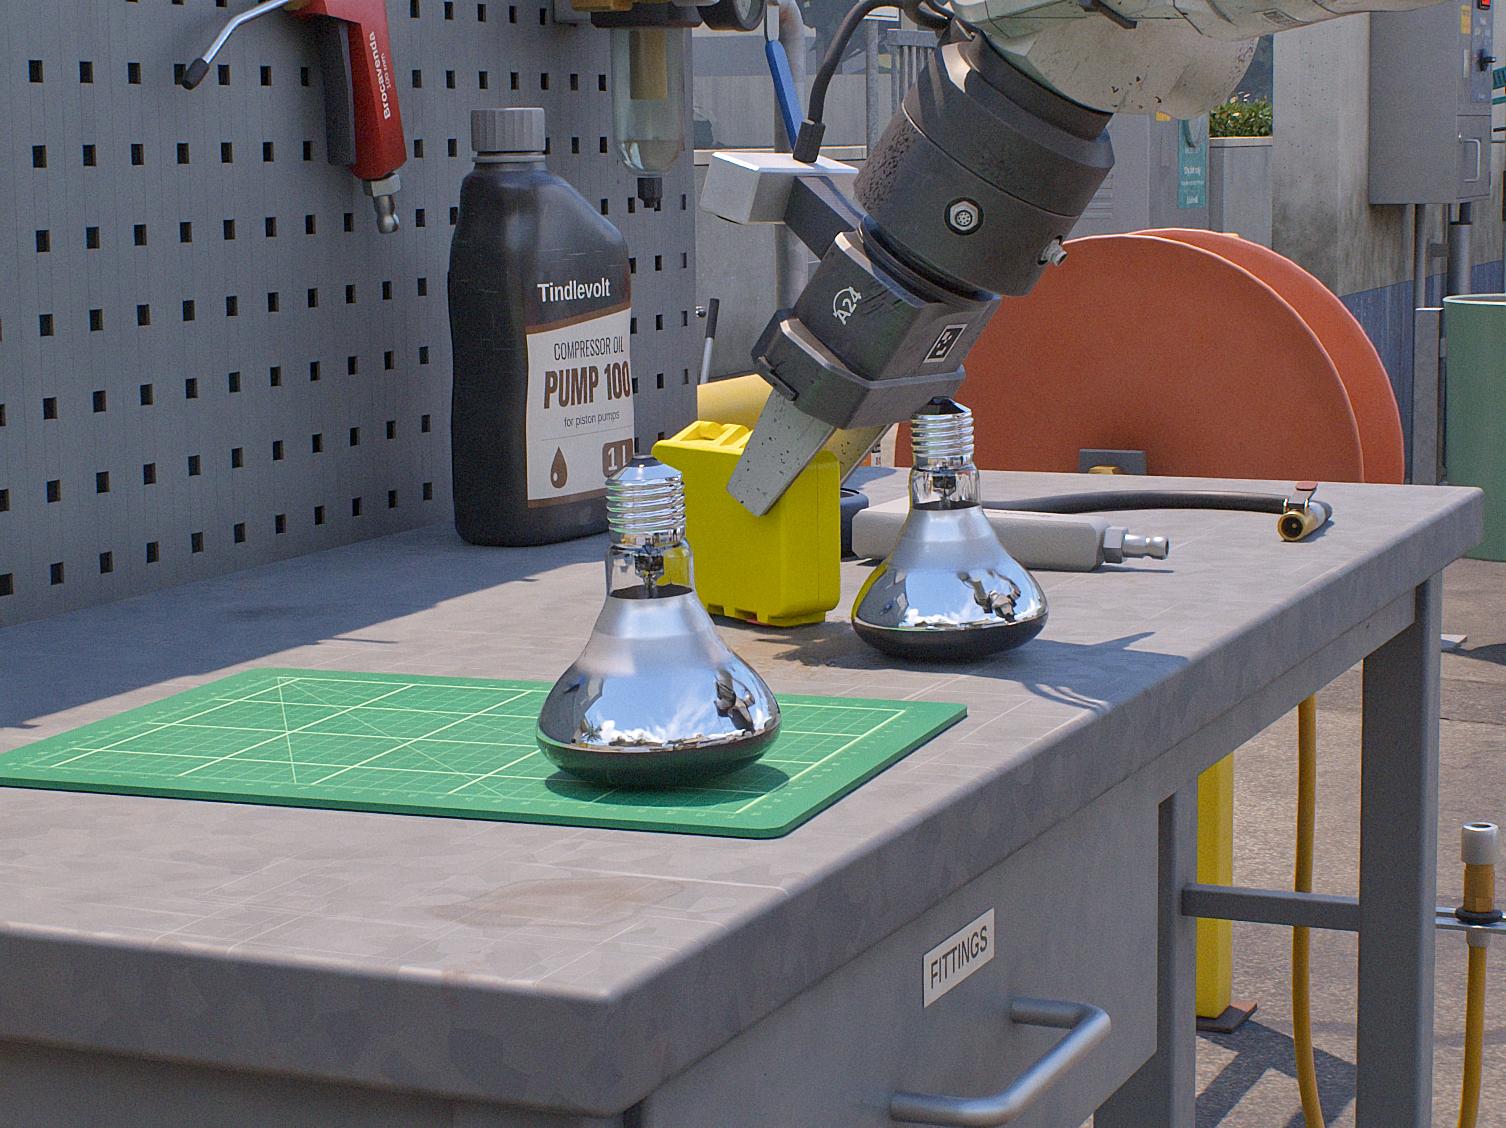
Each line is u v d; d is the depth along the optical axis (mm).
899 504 1577
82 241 1426
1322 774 5180
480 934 844
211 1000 836
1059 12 1195
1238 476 2059
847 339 1282
